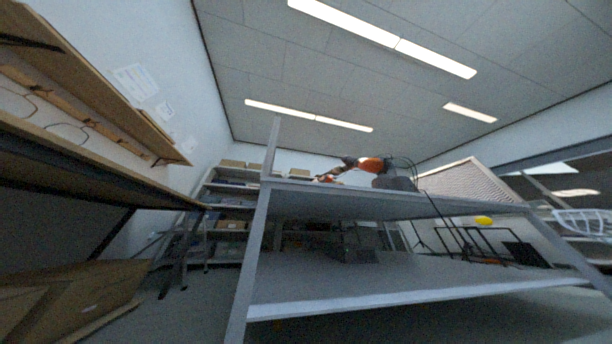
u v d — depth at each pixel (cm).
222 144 243.7
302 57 155.2
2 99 47.5
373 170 93.3
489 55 149.6
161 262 124.8
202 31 136.7
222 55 155.2
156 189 57.3
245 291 33.4
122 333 50.3
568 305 79.4
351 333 53.1
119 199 79.9
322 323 58.5
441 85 180.8
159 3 92.5
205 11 124.1
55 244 66.5
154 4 89.5
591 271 68.7
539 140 209.3
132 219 103.2
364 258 97.7
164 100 110.6
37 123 55.2
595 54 146.7
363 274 70.7
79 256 76.4
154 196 57.1
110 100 64.9
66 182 51.0
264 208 47.2
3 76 46.9
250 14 125.2
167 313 62.8
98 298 52.6
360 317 63.3
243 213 211.3
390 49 145.4
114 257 95.5
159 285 93.3
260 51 150.9
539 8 118.1
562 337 53.7
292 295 45.6
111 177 40.3
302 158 320.3
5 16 39.5
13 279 43.6
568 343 50.7
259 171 214.1
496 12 120.7
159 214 128.8
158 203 89.7
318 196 74.9
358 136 280.1
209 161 207.4
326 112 225.8
